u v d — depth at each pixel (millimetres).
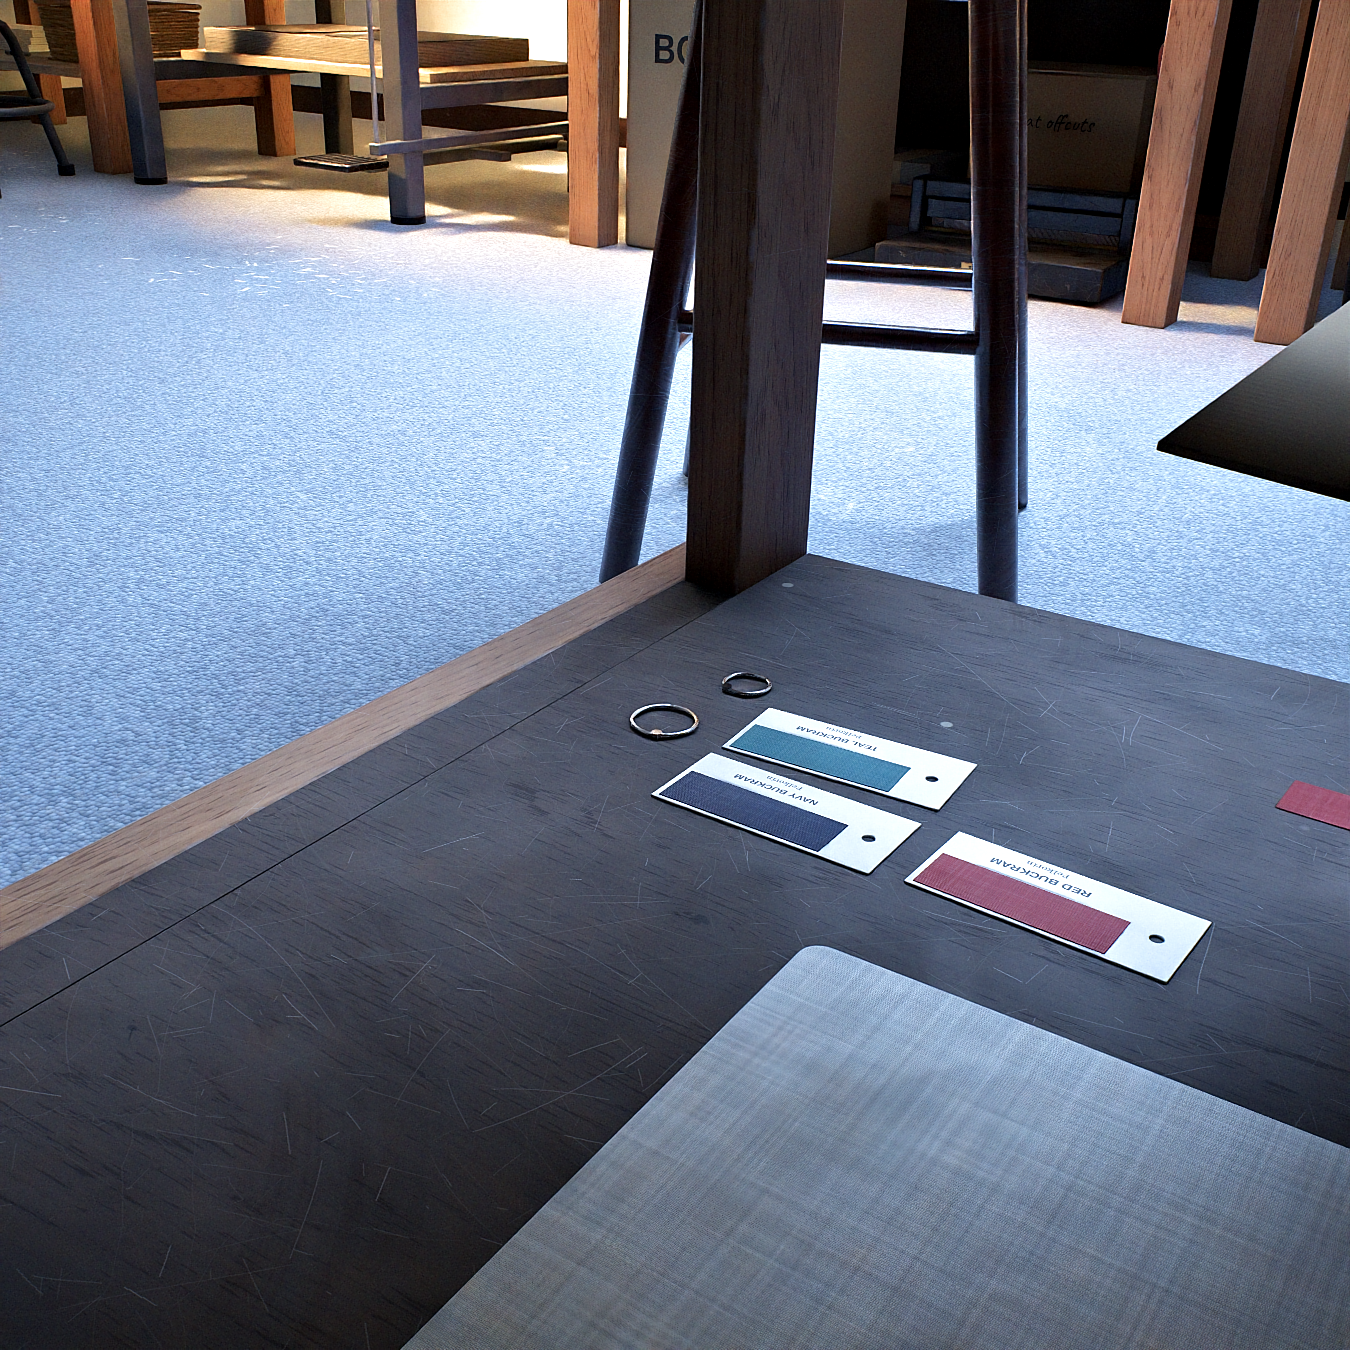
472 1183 475
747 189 820
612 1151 485
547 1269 441
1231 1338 427
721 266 845
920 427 1759
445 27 4335
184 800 680
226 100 4800
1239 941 603
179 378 1864
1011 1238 457
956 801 697
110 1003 550
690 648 842
